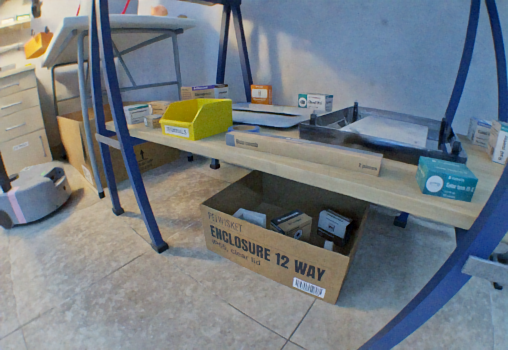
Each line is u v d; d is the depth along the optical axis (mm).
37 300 391
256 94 788
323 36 715
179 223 742
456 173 189
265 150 325
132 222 739
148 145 1121
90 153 806
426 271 503
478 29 405
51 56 883
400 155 318
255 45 884
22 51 979
